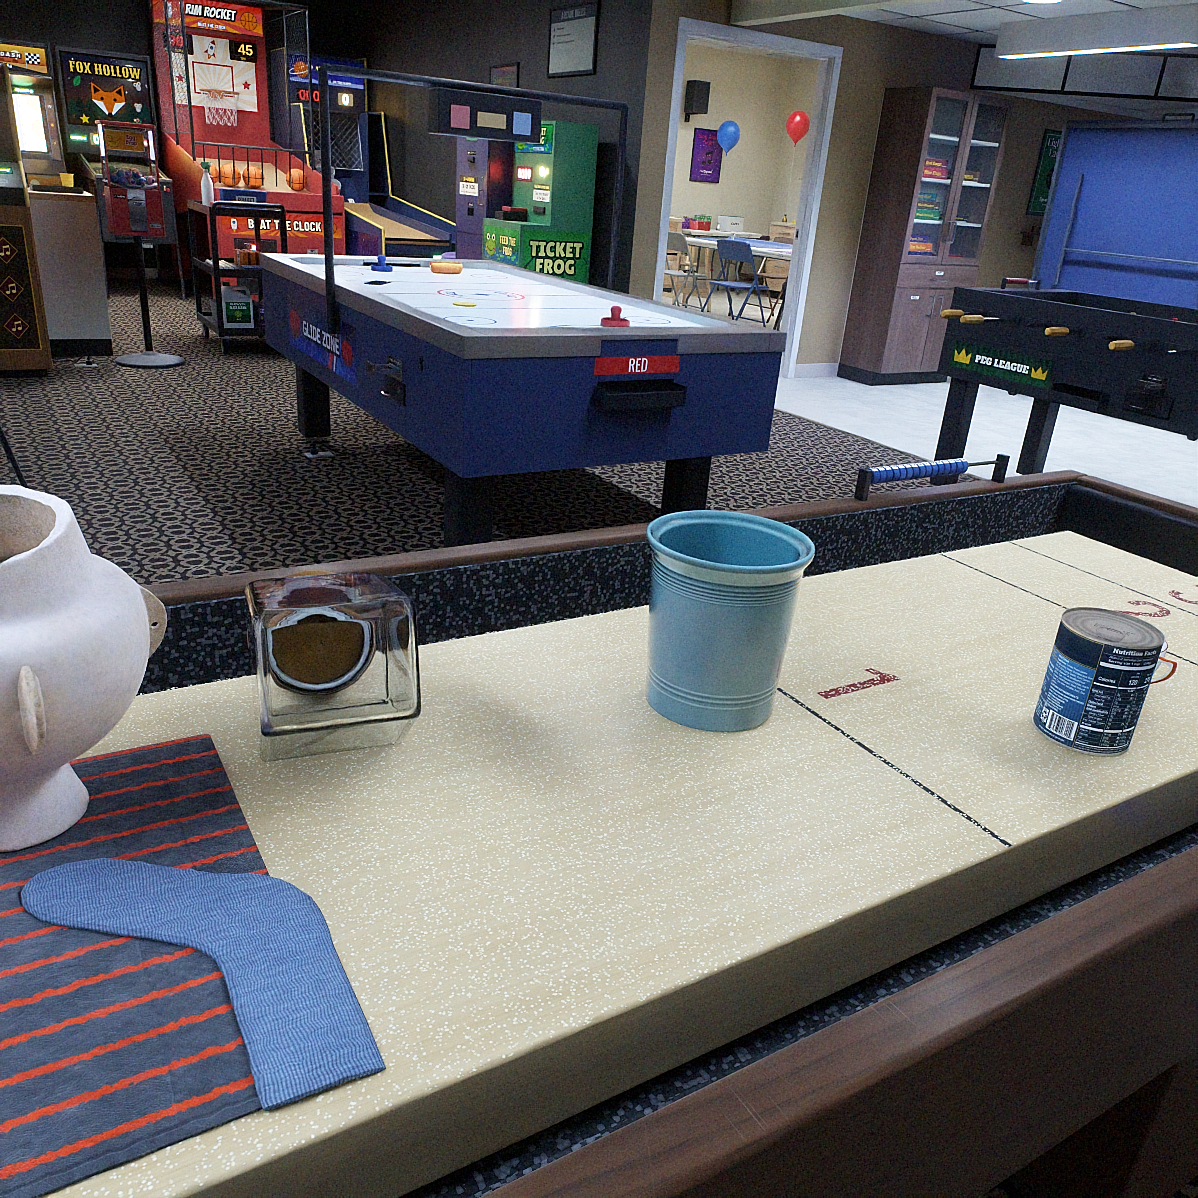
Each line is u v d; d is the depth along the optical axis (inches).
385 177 359.01
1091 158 249.17
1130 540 62.41
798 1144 18.62
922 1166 22.16
